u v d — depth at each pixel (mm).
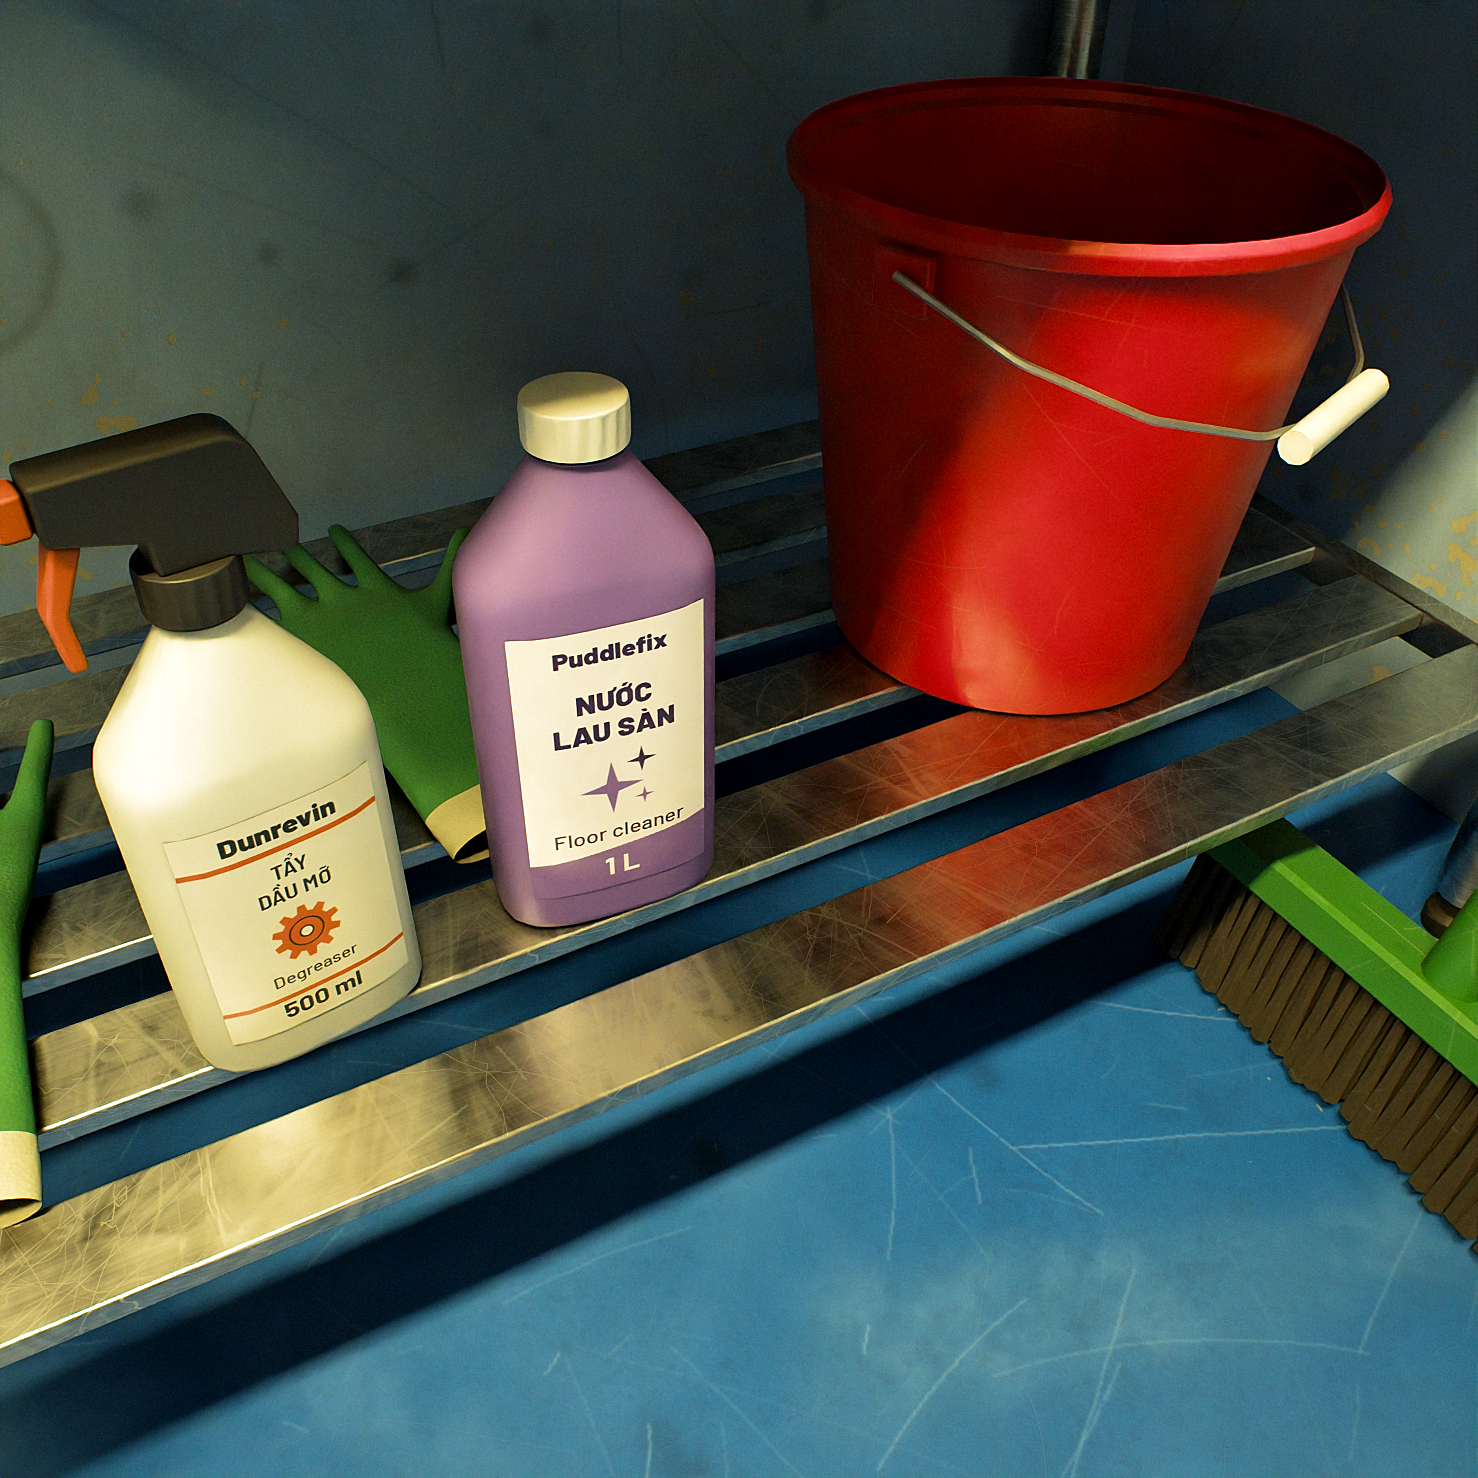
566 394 474
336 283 811
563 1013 558
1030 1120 743
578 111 823
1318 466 951
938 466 629
